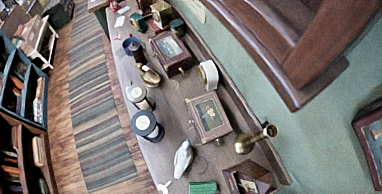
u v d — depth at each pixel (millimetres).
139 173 1241
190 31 757
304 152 347
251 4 147
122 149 1326
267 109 461
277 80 150
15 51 1008
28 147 1065
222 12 192
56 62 1825
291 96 139
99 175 1206
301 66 122
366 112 129
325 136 262
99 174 1210
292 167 421
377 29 95
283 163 469
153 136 552
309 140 318
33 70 1431
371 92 136
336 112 220
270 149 491
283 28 130
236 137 575
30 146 1073
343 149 215
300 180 391
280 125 423
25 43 1151
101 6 989
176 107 635
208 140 496
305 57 113
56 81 1671
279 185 491
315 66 106
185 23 772
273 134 357
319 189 306
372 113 115
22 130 1016
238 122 606
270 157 506
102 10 1055
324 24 81
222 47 573
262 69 167
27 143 1083
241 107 588
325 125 256
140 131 447
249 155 549
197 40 721
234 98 616
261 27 151
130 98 510
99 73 1693
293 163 410
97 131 1392
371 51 118
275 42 142
